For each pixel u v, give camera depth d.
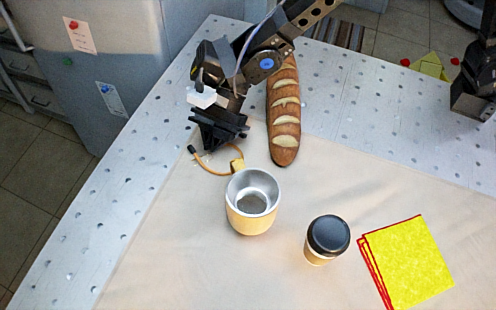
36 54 1.118
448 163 0.687
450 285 0.536
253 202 0.583
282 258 0.582
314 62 0.852
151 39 0.854
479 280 0.546
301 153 0.701
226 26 0.931
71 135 1.825
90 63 1.022
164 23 0.866
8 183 1.654
